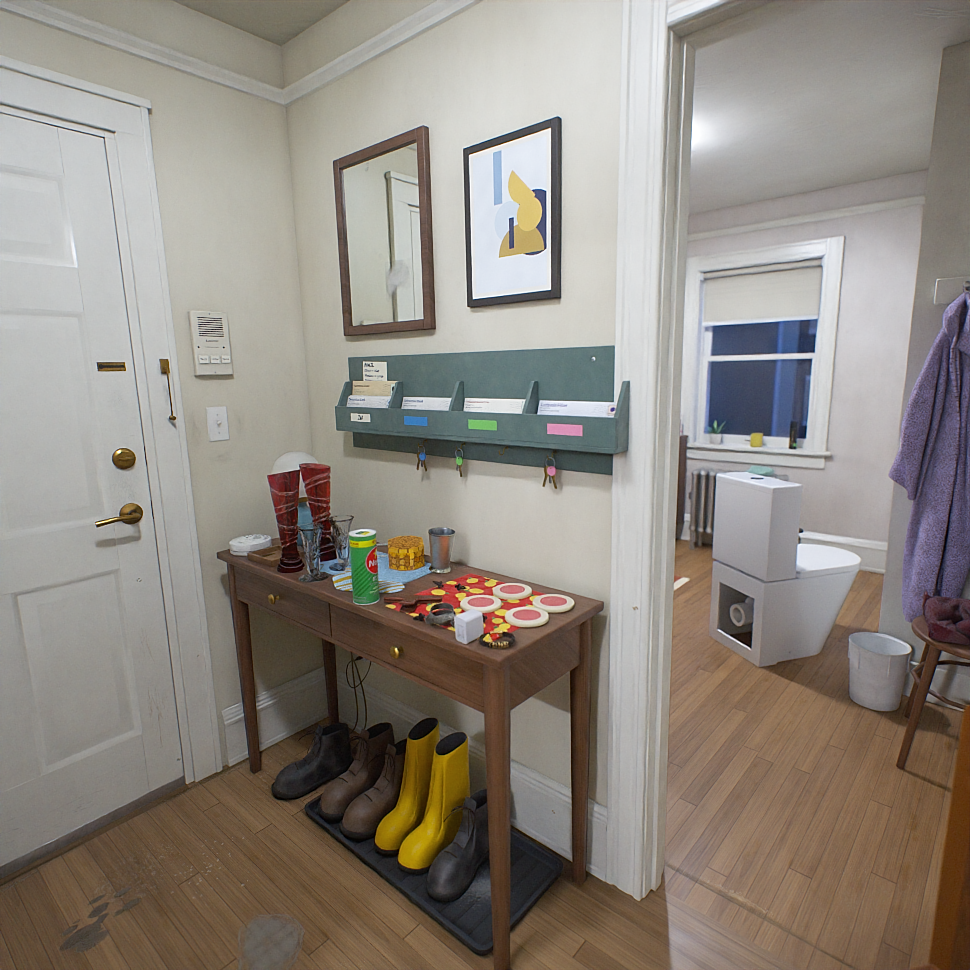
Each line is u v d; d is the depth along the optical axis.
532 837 1.833
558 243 1.474
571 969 1.436
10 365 1.627
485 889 1.648
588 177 1.412
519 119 1.509
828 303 4.004
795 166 3.467
